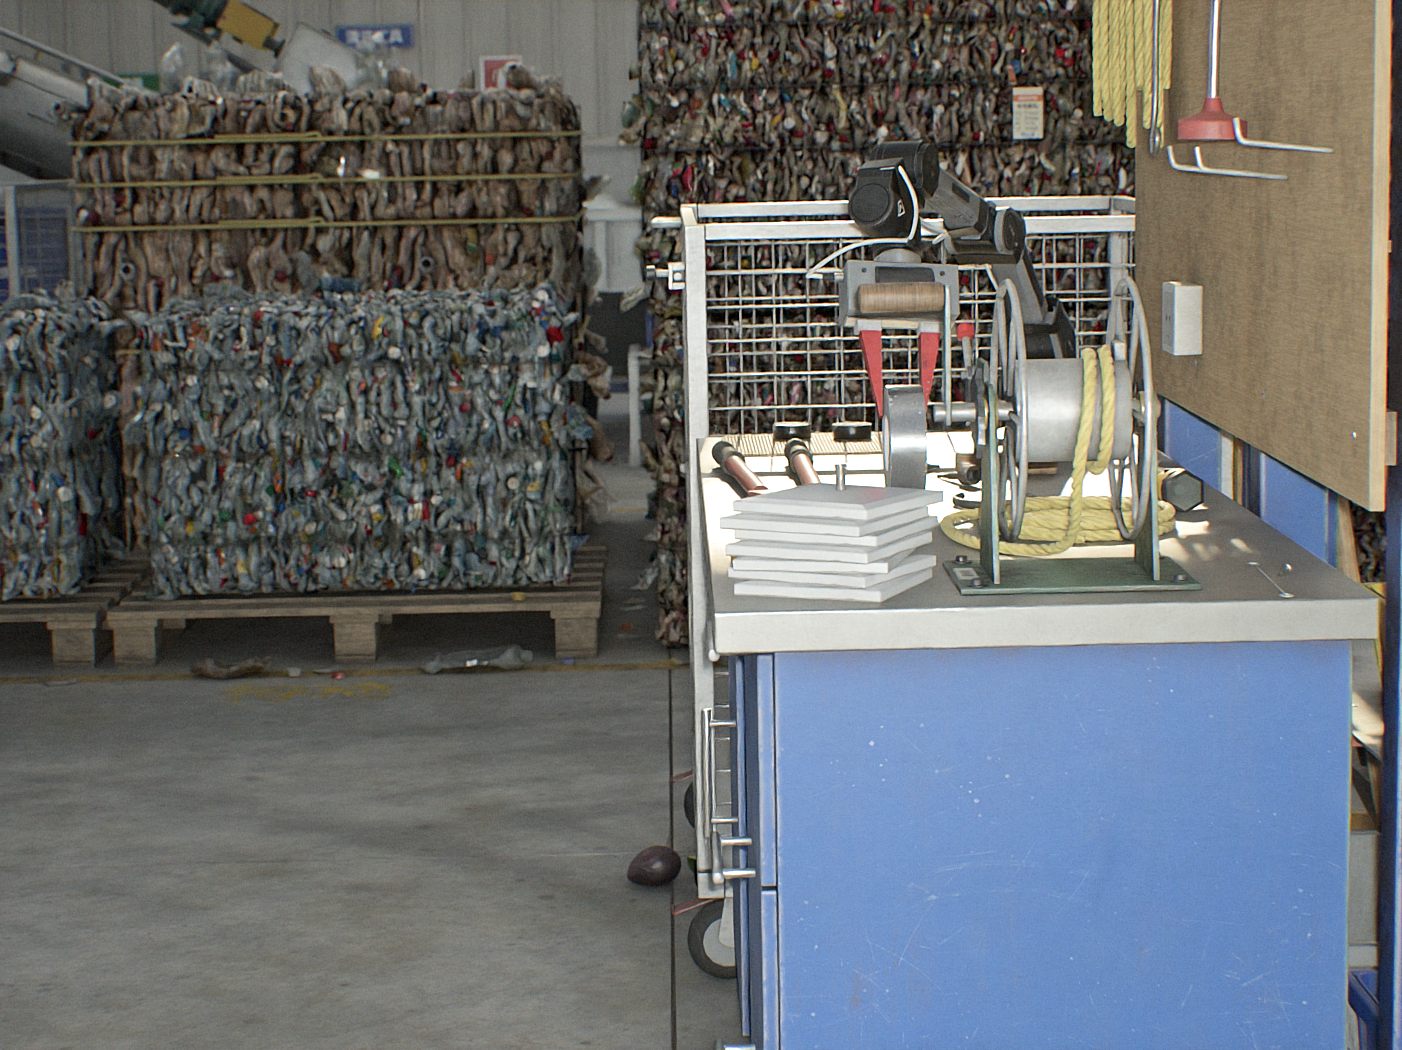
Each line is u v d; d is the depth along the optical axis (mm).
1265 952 2695
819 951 2689
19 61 11684
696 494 4153
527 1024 4127
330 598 7063
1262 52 3040
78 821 5395
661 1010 4180
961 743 2662
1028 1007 2700
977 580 2694
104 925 4685
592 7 14406
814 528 2646
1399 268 2611
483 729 6144
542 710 6331
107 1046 4064
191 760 5899
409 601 6982
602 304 11464
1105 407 2691
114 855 5137
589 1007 4201
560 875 4941
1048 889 2683
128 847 5192
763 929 2687
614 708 6337
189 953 4516
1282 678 2657
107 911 4769
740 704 3605
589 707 6353
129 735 6154
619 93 14470
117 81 11889
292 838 5235
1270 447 3045
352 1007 4223
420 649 7096
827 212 5066
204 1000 4271
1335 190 2723
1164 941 2692
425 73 14428
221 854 5129
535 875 4944
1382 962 2729
